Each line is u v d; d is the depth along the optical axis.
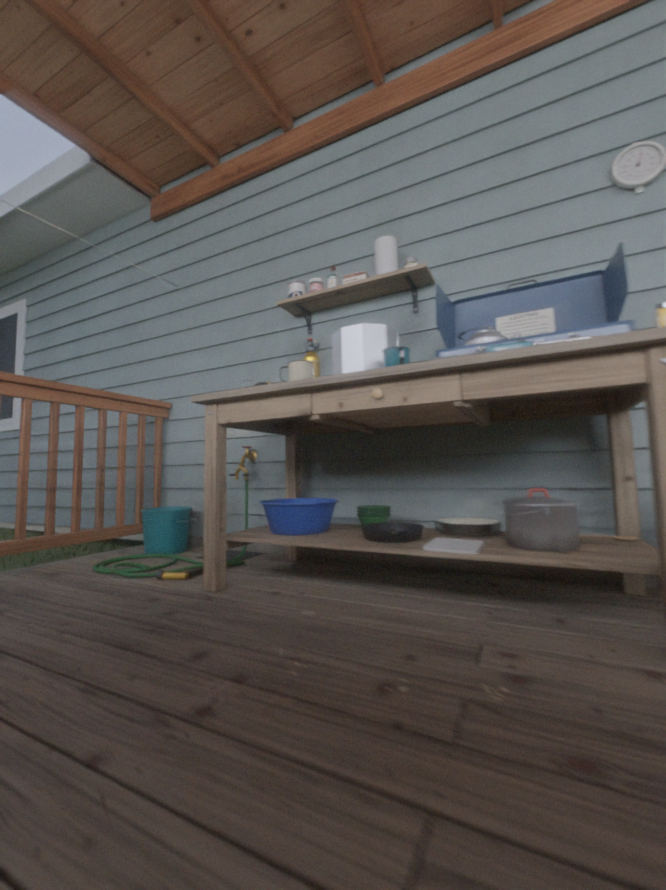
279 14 1.809
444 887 0.421
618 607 1.260
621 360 0.969
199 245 2.684
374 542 1.367
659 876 0.427
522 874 0.433
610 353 0.980
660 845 0.462
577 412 1.521
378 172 2.102
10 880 0.442
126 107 2.249
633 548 1.185
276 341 2.327
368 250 2.083
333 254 2.185
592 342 0.961
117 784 0.570
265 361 2.360
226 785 0.564
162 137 2.462
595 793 0.538
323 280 2.095
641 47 1.590
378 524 1.547
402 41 1.943
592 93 1.663
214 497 1.530
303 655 0.965
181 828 0.497
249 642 1.045
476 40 1.854
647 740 0.646
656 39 1.570
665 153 1.499
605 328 1.100
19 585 1.647
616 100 1.614
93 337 3.173
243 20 1.829
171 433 2.673
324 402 1.345
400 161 2.040
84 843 0.479
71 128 2.337
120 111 2.273
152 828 0.498
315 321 2.201
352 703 0.760
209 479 1.549
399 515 1.905
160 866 0.449
